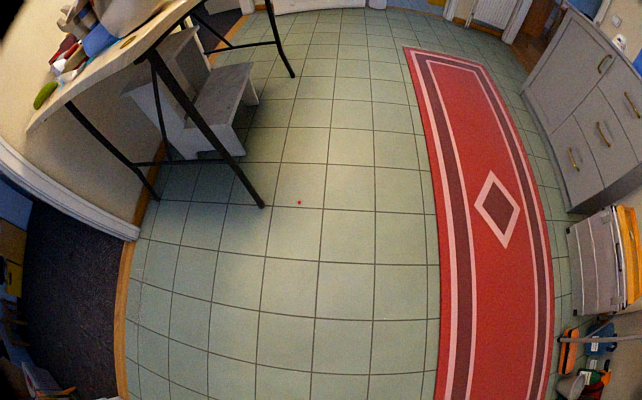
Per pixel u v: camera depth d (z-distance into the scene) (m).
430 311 0.718
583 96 0.596
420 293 0.744
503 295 0.716
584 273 0.623
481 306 0.708
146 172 0.867
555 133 0.879
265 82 1.154
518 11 1.149
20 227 0.684
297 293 0.751
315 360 0.663
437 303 0.728
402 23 1.481
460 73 1.210
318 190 0.894
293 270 0.781
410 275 0.769
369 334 0.696
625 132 0.363
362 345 0.682
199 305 0.723
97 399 0.401
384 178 0.913
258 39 1.376
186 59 0.750
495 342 0.647
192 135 0.799
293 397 0.607
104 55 0.165
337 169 0.929
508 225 0.825
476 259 0.777
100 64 0.152
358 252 0.803
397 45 1.315
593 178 0.619
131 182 0.770
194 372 0.619
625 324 0.363
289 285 0.761
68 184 0.418
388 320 0.713
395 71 1.186
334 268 0.783
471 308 0.708
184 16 0.265
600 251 0.538
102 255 0.774
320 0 1.483
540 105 0.976
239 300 0.737
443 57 1.276
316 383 0.630
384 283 0.761
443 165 0.932
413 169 0.929
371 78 1.154
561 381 0.485
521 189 0.891
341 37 1.346
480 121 1.045
